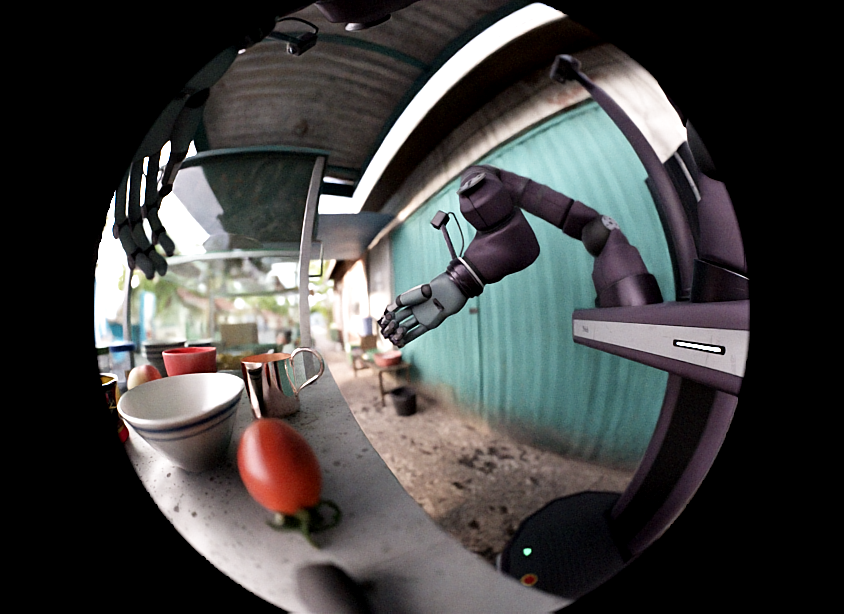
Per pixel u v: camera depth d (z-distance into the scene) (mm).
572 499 332
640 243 484
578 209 308
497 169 406
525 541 239
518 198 395
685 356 58
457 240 1616
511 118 872
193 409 94
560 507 324
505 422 1243
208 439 60
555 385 931
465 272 238
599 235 285
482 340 1462
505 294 1263
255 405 169
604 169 544
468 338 1574
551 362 980
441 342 1883
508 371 1249
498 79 681
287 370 211
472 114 1156
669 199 97
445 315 287
